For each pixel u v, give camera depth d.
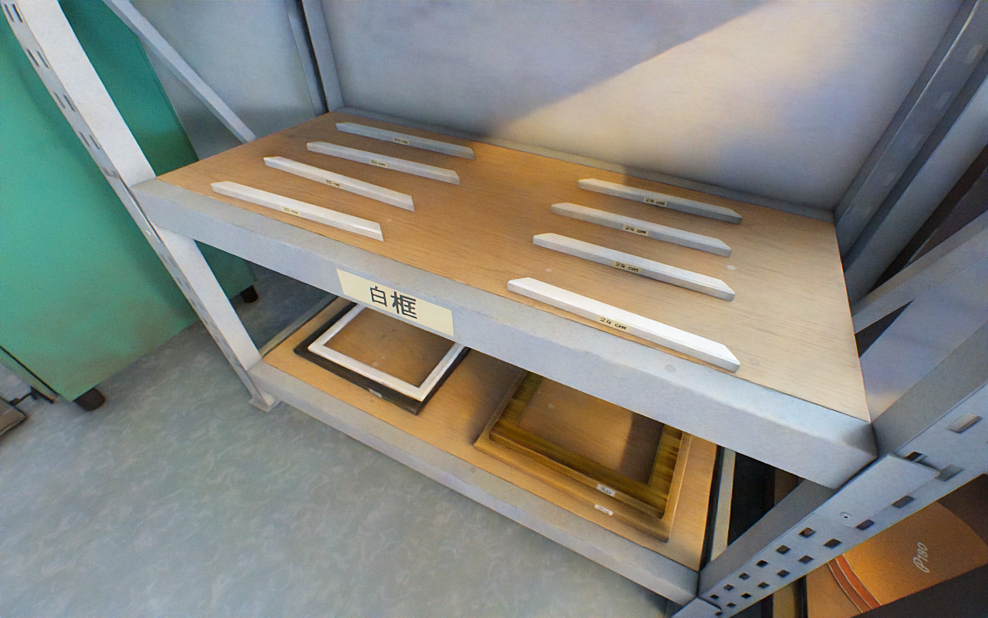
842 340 0.416
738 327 0.424
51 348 0.848
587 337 0.406
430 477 0.789
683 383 0.368
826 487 0.381
